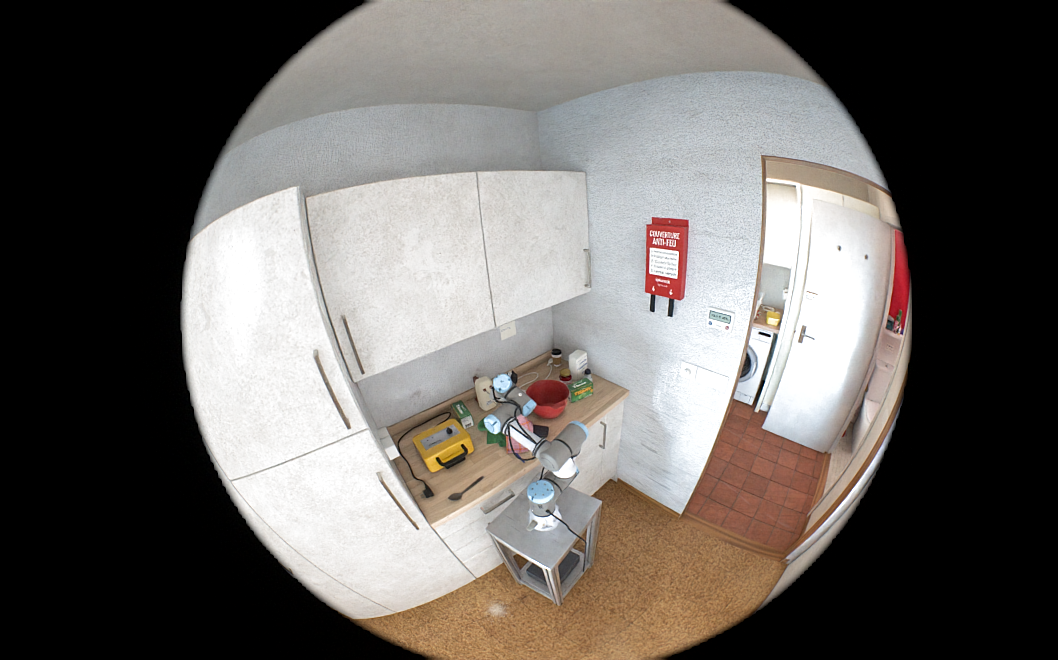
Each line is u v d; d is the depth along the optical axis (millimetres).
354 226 741
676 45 563
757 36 314
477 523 1054
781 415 1916
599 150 1222
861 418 1385
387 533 755
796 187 1525
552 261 1320
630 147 1103
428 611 941
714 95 743
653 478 1609
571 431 839
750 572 930
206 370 312
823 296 1465
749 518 1342
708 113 798
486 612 1003
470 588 1162
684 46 556
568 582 1118
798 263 1747
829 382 1509
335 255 723
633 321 1408
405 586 839
